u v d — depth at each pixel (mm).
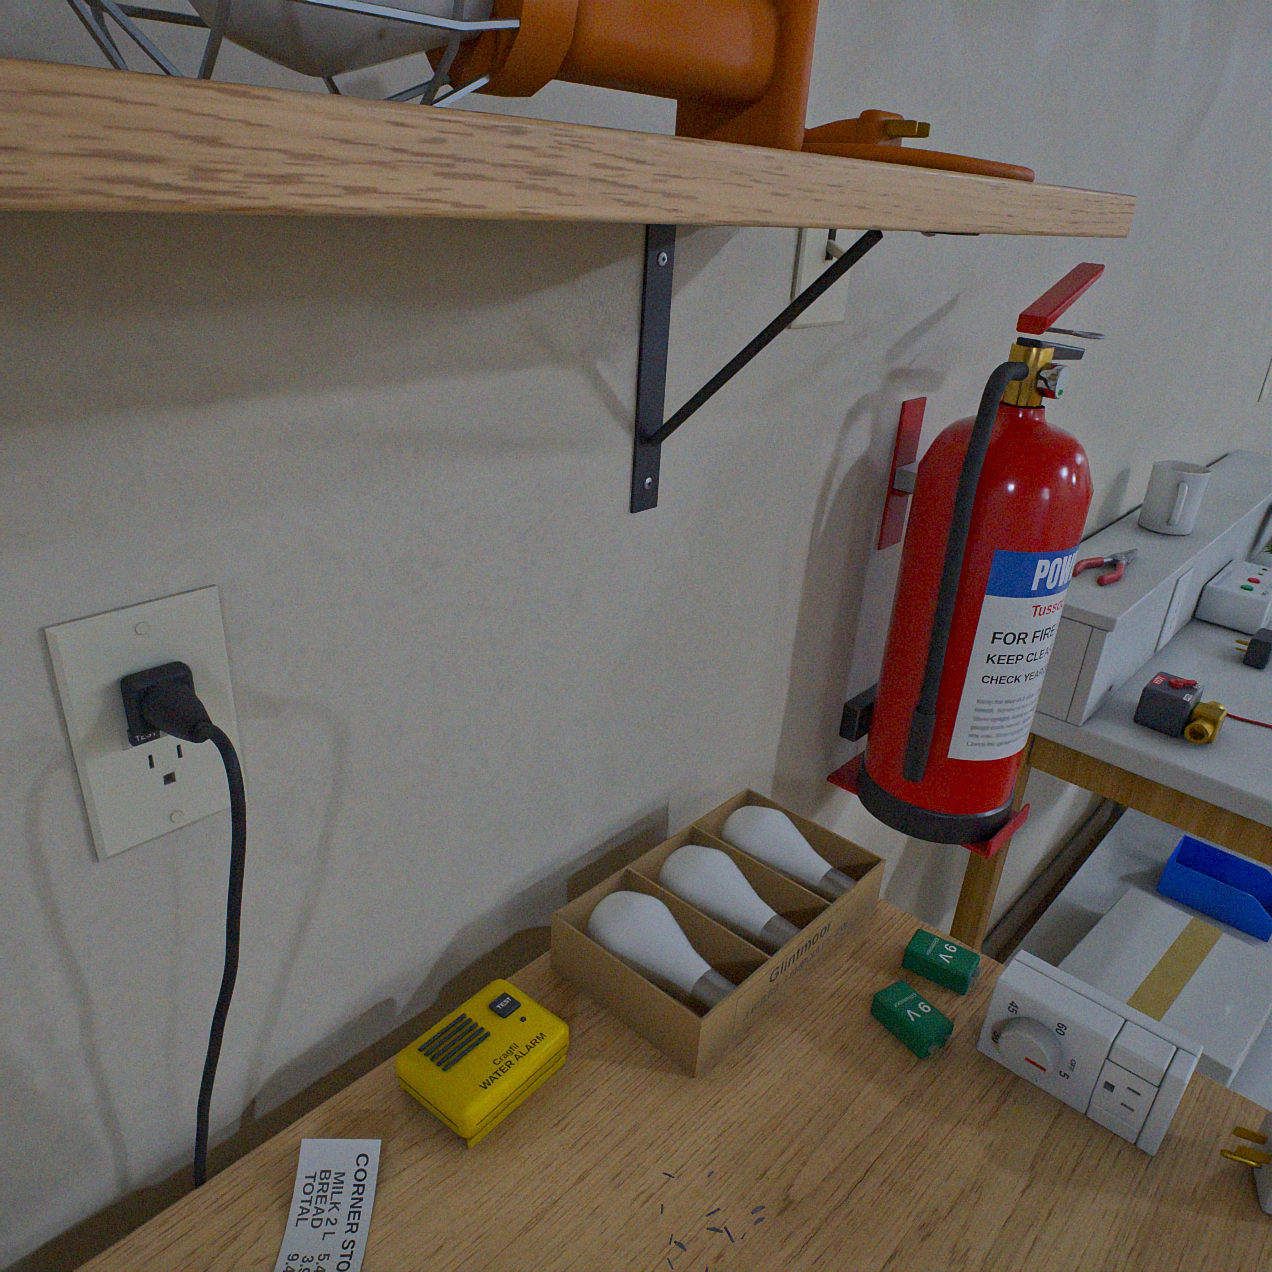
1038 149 885
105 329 359
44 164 139
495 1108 513
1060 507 768
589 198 217
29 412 349
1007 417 789
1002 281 921
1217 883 1705
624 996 585
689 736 770
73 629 382
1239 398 1914
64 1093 454
